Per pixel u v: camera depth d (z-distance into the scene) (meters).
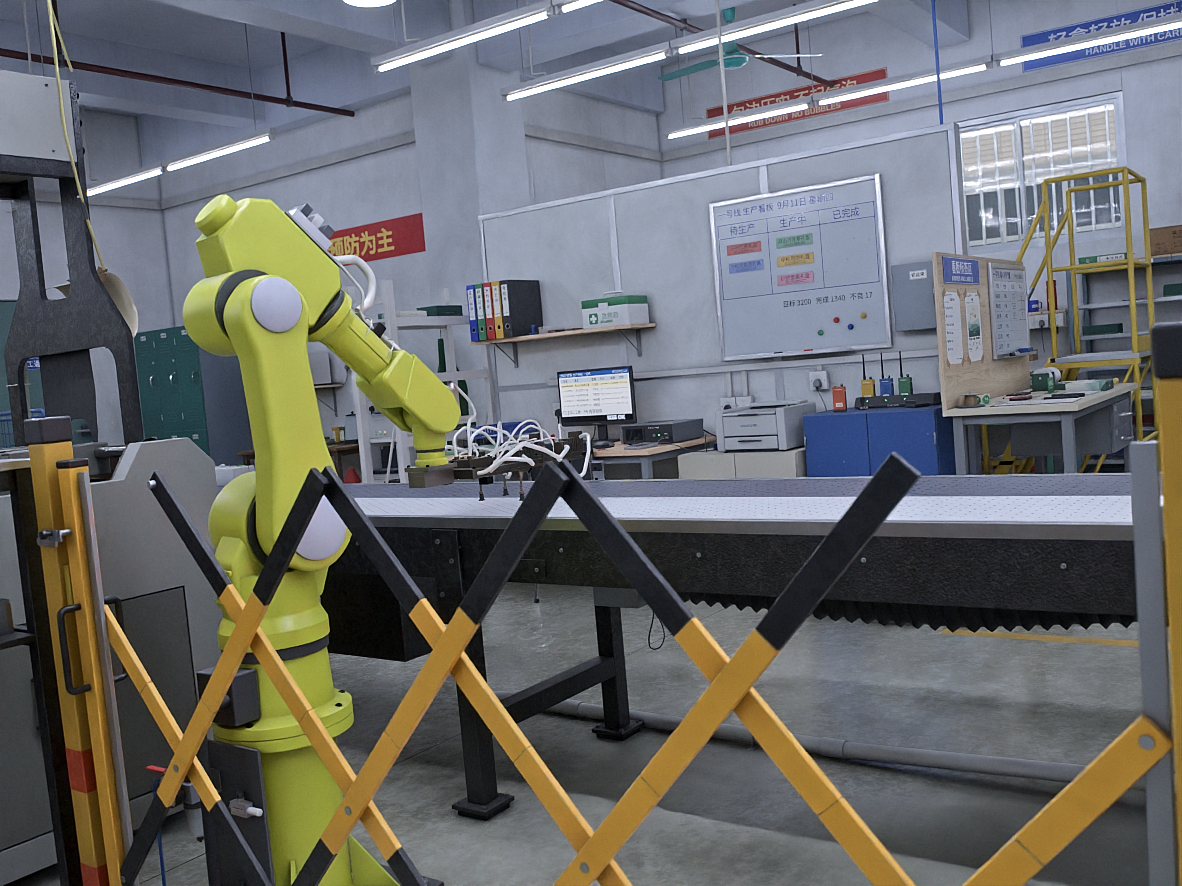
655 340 5.861
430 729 3.669
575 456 3.060
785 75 8.916
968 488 2.553
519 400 6.440
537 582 2.695
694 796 2.914
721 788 2.952
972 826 2.584
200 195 9.444
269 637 2.286
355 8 6.683
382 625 3.840
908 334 5.070
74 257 3.228
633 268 5.894
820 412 5.055
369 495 3.614
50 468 2.127
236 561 2.297
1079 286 7.804
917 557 2.136
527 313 6.161
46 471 2.121
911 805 2.733
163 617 2.934
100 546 2.794
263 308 2.220
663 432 5.422
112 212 9.458
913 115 8.355
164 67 7.957
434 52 5.684
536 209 6.220
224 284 2.270
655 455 5.267
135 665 2.073
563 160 8.503
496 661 4.475
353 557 3.070
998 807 2.675
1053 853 1.099
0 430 8.618
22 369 3.495
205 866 2.727
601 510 1.407
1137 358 5.382
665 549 2.470
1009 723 3.246
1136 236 7.557
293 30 6.555
